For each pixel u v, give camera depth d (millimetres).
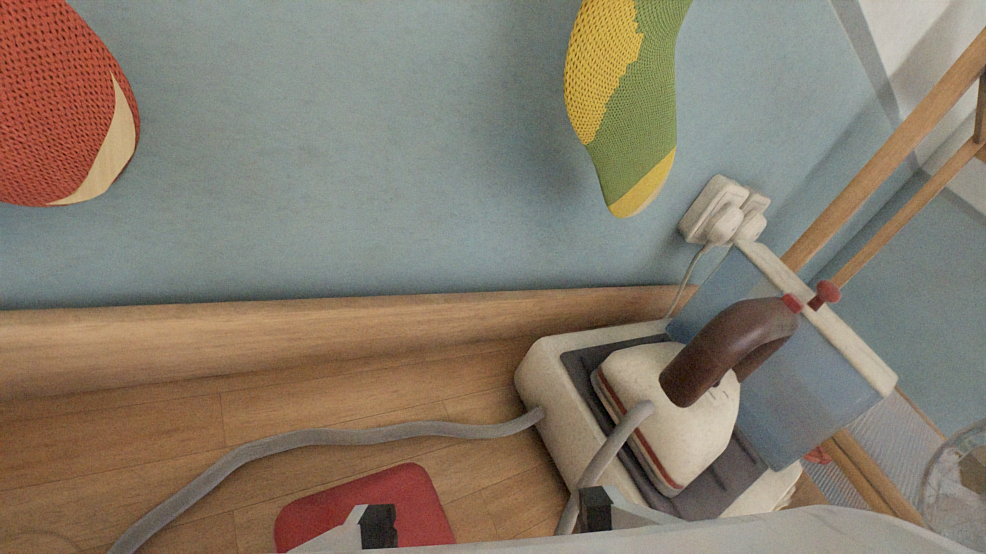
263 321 297
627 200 336
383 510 142
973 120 998
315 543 120
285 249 295
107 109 138
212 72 203
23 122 126
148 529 224
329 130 254
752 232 598
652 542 91
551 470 398
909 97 695
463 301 406
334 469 307
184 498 242
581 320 567
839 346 374
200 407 290
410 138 285
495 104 300
